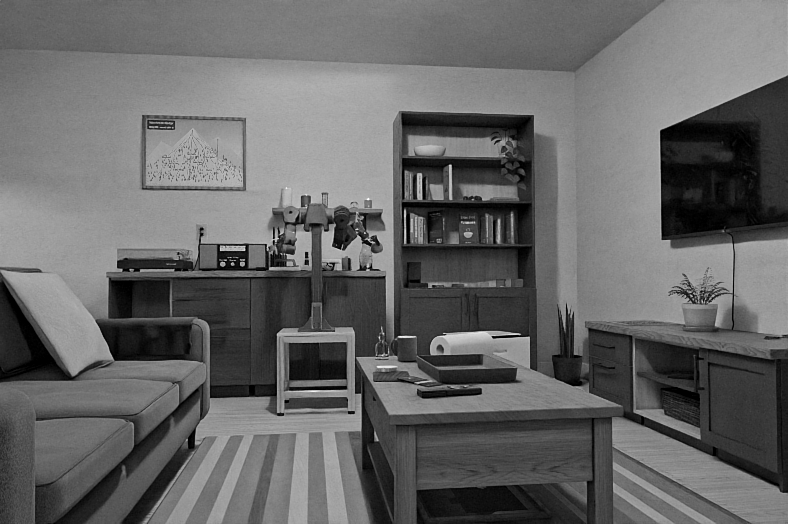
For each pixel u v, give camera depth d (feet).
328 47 14.204
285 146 14.952
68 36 13.481
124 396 6.021
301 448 9.142
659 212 12.103
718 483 7.531
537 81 15.826
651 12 12.363
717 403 8.280
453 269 15.326
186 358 8.962
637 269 12.925
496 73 15.687
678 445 9.249
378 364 7.602
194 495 7.168
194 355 8.983
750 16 9.584
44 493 3.625
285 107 14.971
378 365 7.513
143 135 14.459
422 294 14.073
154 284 14.382
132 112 14.499
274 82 14.947
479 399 5.356
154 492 7.324
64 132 14.292
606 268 14.281
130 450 5.153
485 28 13.177
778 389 7.206
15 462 3.217
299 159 14.990
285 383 12.335
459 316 14.203
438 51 14.492
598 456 5.069
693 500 6.916
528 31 13.350
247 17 12.558
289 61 15.005
